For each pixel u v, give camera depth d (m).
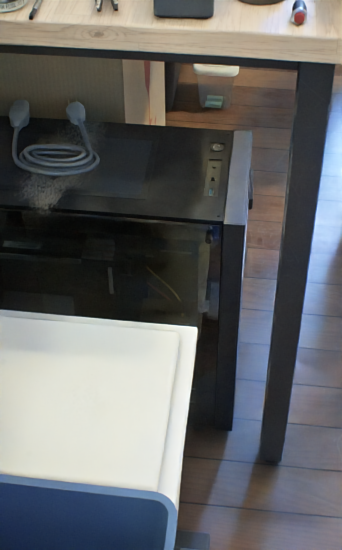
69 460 0.911
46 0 0.900
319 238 1.804
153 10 0.865
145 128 1.288
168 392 0.975
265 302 1.676
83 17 0.873
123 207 1.161
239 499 1.373
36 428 0.939
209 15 0.862
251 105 2.150
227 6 0.888
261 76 2.245
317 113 0.951
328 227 1.828
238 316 1.251
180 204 1.165
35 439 0.929
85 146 1.256
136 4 0.892
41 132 1.281
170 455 0.931
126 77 1.373
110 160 1.232
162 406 0.960
